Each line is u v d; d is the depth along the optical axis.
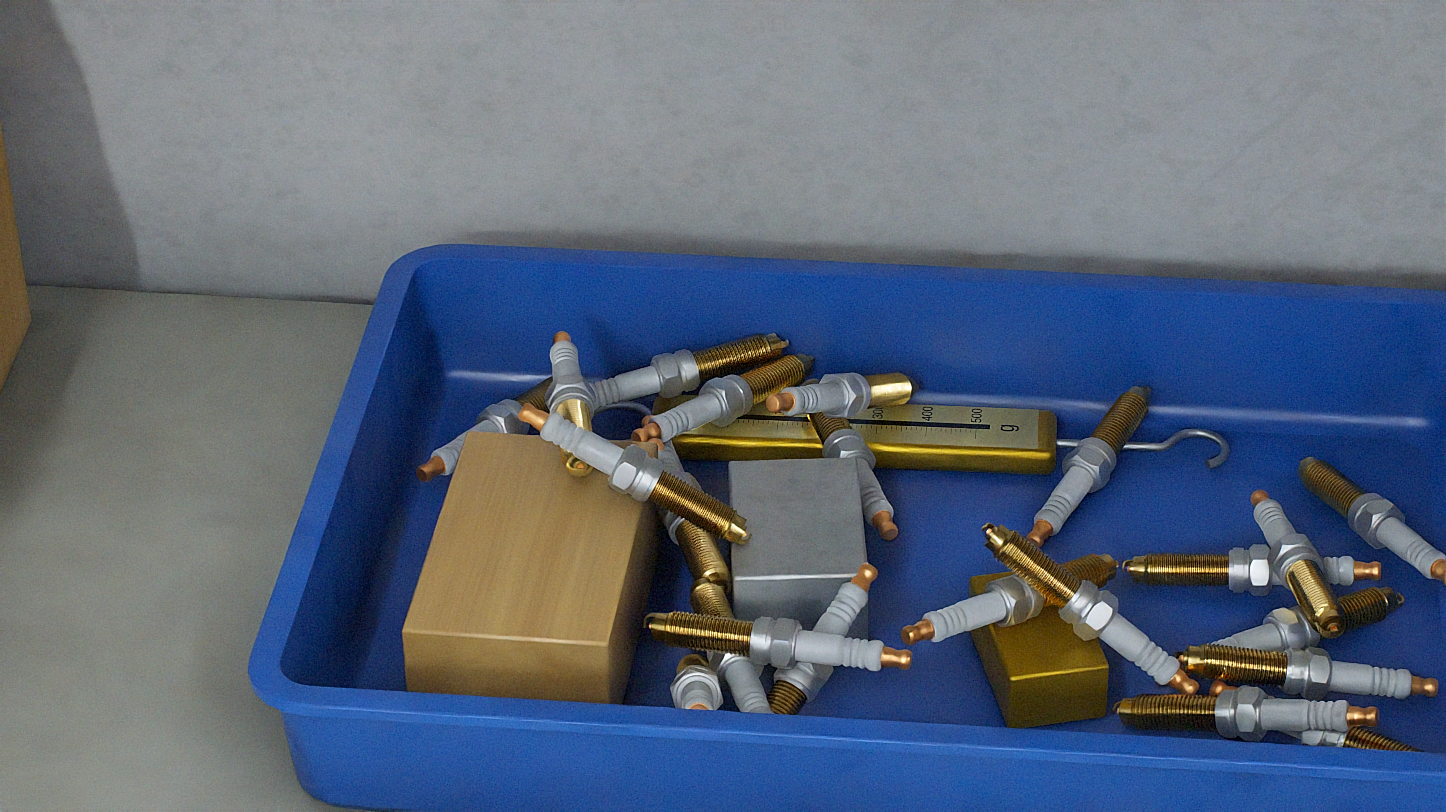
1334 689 1.028
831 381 1.113
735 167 1.194
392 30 1.181
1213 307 1.133
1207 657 1.024
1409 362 1.135
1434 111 1.147
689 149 1.193
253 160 1.218
